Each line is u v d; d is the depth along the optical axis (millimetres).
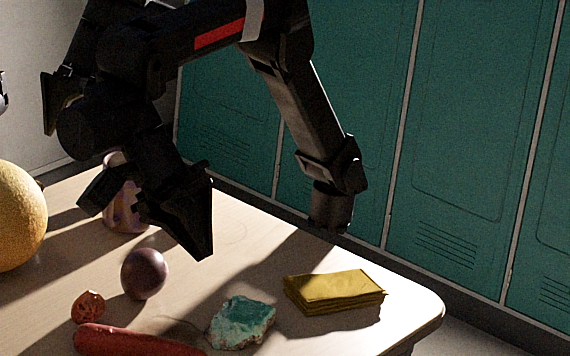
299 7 1836
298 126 2001
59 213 2098
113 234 2062
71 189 2165
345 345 1879
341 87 3402
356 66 3359
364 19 3308
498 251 3268
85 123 1651
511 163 3181
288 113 1986
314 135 2000
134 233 2066
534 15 3044
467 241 3311
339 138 2048
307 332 1896
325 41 3392
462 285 3361
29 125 3499
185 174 1686
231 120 3638
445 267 3369
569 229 3140
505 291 3287
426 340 3315
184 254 2036
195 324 1884
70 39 3506
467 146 3238
